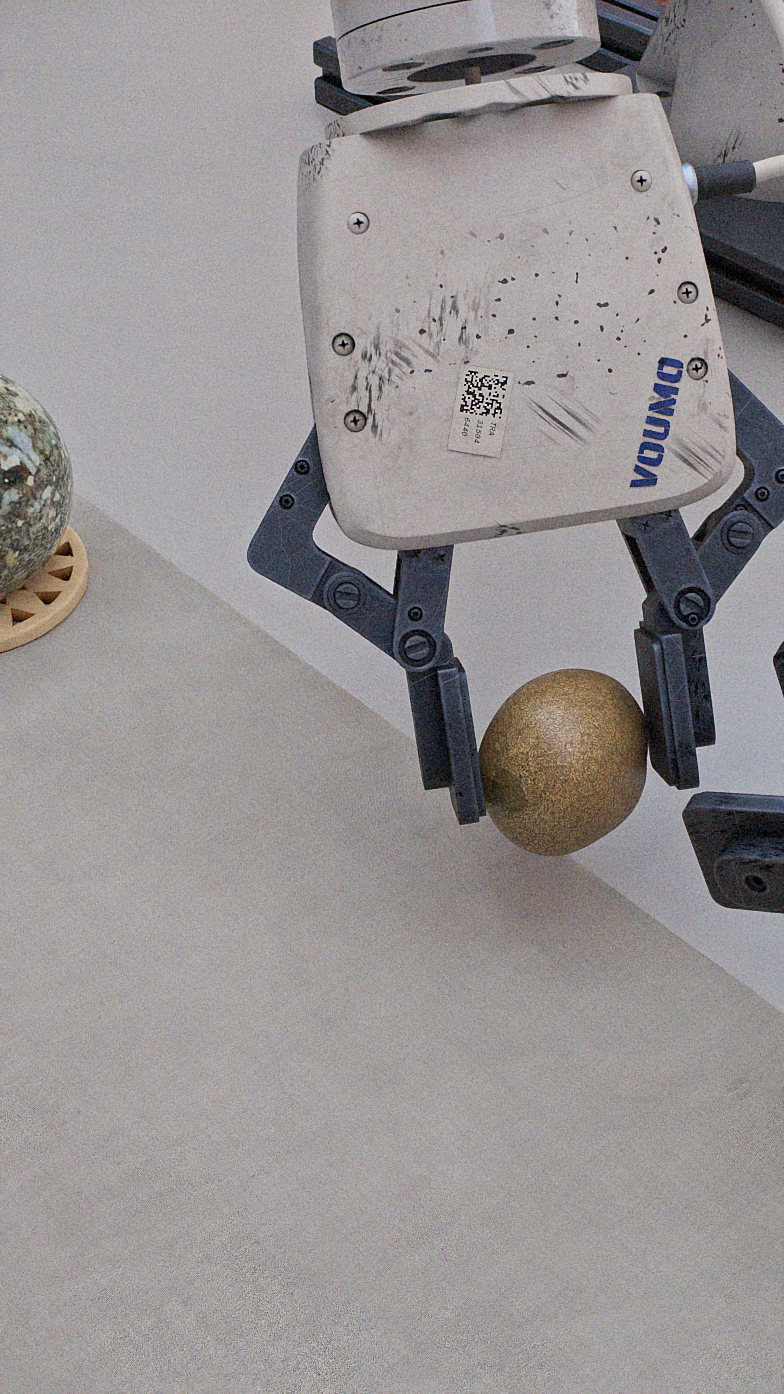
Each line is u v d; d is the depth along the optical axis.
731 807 0.434
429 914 0.535
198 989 0.516
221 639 0.624
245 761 0.581
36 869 0.549
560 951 0.525
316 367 0.457
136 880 0.546
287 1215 0.464
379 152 0.444
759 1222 0.461
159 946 0.527
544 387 0.453
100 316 0.775
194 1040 0.503
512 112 0.442
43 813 0.566
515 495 0.460
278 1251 0.457
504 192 0.444
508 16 0.433
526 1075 0.494
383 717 0.597
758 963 0.522
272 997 0.514
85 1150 0.478
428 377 0.452
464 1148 0.478
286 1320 0.443
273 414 0.722
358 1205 0.466
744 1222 0.461
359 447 0.456
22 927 0.533
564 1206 0.465
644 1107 0.486
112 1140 0.480
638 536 0.471
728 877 0.438
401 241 0.447
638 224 0.450
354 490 0.458
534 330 0.450
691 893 0.541
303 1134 0.481
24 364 0.749
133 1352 0.438
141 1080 0.494
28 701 0.602
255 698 0.602
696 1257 0.454
